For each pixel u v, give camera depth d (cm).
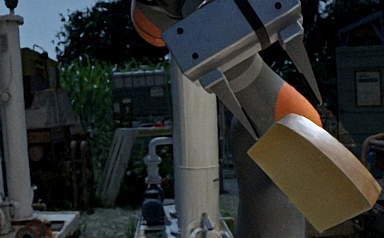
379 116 621.2
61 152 622.1
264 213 93.0
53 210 526.4
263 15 31.5
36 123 525.4
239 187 100.7
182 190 227.7
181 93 217.9
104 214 486.9
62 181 554.6
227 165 795.2
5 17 357.9
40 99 601.0
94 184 560.3
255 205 94.7
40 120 523.5
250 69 79.9
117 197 545.4
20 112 377.8
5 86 371.4
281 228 91.3
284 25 32.4
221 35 33.4
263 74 82.0
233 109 35.0
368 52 615.4
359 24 711.8
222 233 277.1
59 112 588.2
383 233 204.5
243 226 98.3
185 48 35.0
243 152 97.4
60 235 341.0
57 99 593.2
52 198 561.8
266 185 94.2
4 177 575.4
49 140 531.2
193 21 34.6
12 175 382.3
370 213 219.1
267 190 93.6
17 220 378.6
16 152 379.2
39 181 534.9
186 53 35.0
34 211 408.8
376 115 624.3
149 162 355.8
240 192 100.3
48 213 425.4
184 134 220.2
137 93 837.2
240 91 82.7
